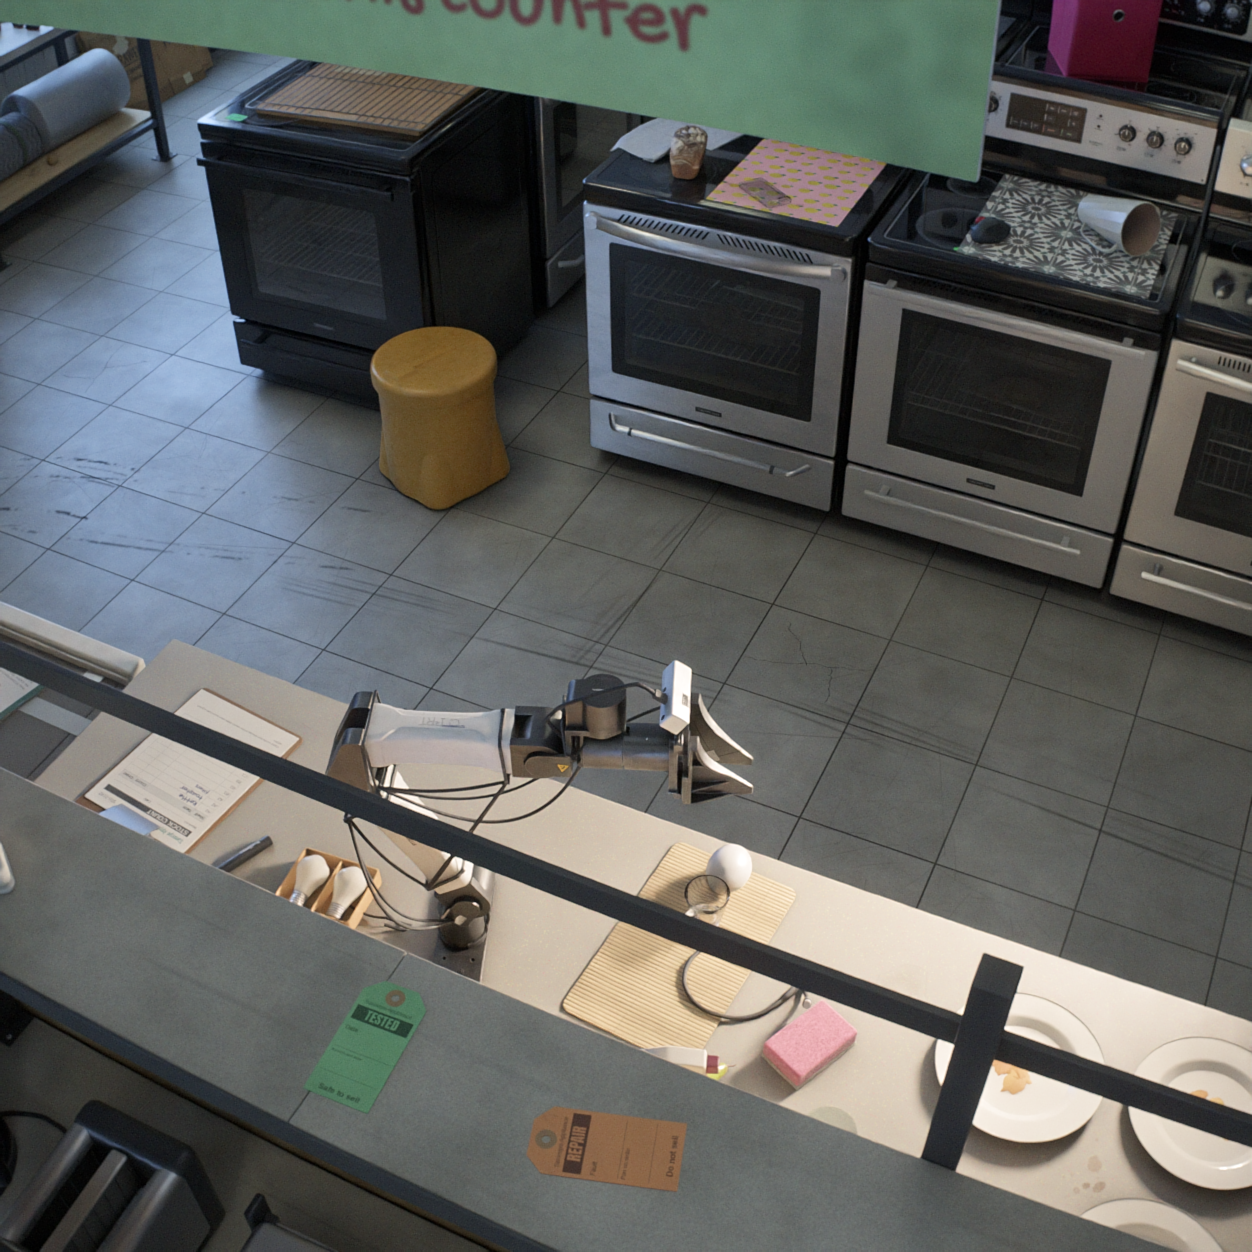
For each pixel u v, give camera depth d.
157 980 1.247
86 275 5.400
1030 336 3.564
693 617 3.948
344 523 4.257
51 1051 1.952
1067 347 3.536
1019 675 3.774
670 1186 1.107
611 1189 1.106
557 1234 1.078
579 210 5.008
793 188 3.810
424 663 3.826
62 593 4.043
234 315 4.657
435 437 4.155
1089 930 3.178
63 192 5.953
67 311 5.203
